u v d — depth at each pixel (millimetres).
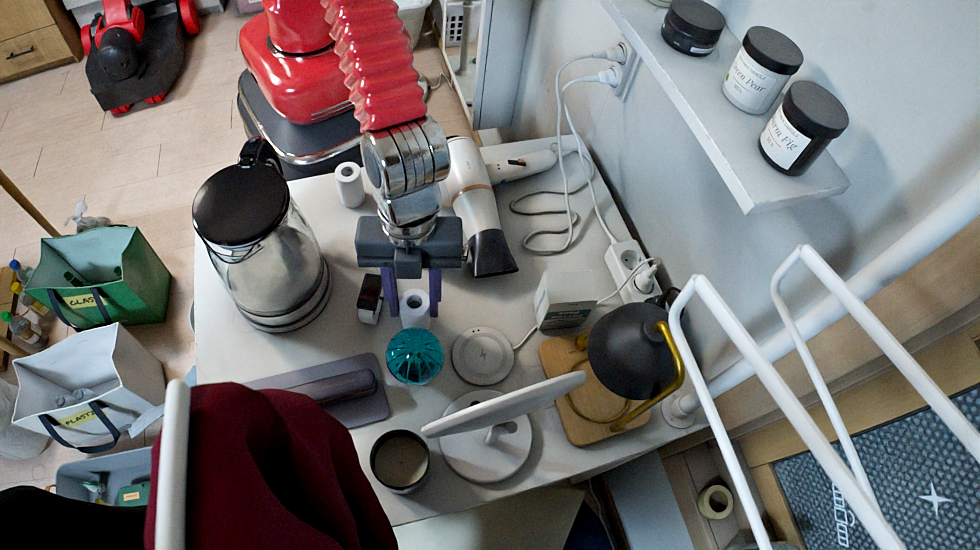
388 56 478
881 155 417
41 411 1136
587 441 693
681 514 909
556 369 746
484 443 676
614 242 871
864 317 255
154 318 1452
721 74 525
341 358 741
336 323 769
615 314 577
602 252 879
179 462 175
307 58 947
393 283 667
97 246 1402
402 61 484
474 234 809
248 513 184
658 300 756
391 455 628
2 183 1246
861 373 543
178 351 1451
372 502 472
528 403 451
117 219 1673
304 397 354
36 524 308
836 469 189
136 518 476
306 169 1056
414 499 647
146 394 1216
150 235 1652
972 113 316
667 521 1002
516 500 1034
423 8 2038
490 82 1355
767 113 499
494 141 1752
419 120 510
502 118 1492
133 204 1713
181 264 1607
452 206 863
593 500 1346
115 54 1694
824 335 517
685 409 703
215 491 178
